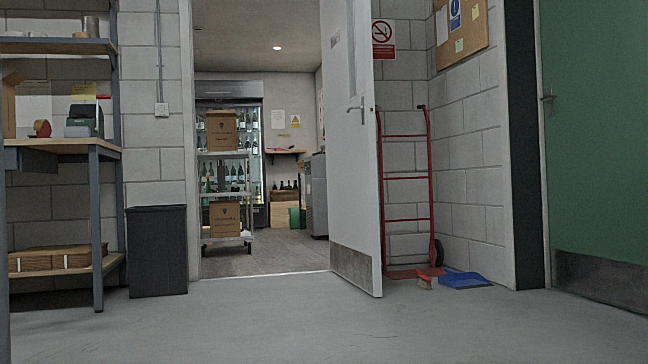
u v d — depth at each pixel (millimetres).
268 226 7656
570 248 2623
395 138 3735
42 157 2878
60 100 3284
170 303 2780
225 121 4601
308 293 2895
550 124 2743
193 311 2580
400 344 1936
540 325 2108
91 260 2816
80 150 2995
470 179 3212
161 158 3404
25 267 2666
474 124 3138
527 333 2009
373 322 2250
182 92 3421
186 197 3417
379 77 3718
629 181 2231
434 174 3743
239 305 2670
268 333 2147
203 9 4994
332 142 3423
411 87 3769
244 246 5255
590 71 2437
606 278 2384
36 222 3246
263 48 6508
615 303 2337
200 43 6169
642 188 2164
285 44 6362
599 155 2400
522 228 2768
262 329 2210
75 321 2473
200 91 6982
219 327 2268
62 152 3091
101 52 3228
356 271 2994
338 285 3085
